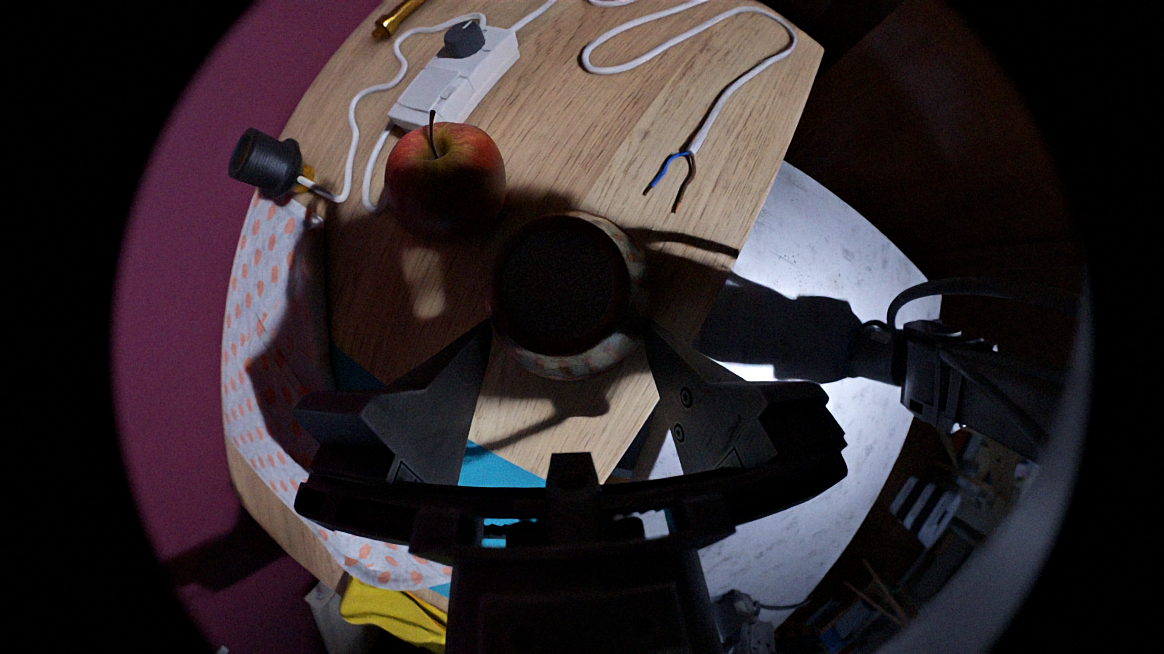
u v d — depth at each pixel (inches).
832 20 7.46
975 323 11.47
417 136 3.00
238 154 2.31
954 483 38.30
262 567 7.43
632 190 5.49
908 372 5.64
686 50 4.87
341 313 5.45
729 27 4.69
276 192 3.67
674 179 5.49
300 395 5.37
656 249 5.71
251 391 5.40
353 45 3.88
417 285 5.52
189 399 3.59
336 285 5.33
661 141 5.33
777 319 8.47
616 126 5.23
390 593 6.47
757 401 2.32
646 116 5.21
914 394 5.30
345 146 4.71
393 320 5.59
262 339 5.07
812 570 10.96
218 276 4.23
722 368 3.49
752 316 8.40
